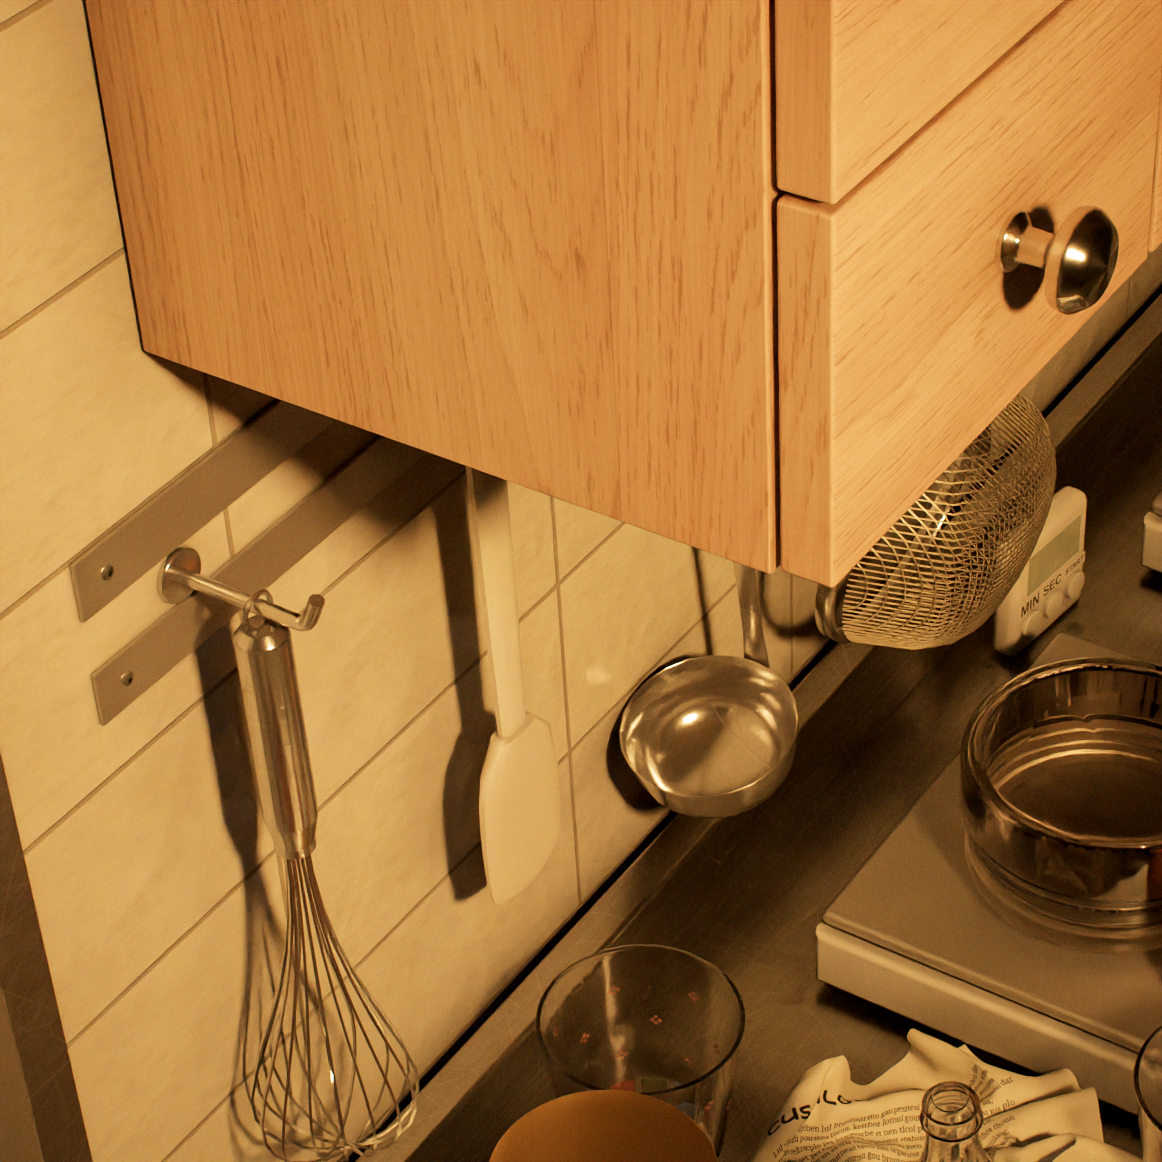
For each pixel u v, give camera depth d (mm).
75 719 1066
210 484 1086
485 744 1327
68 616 1044
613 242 875
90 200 983
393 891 1299
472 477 1179
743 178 833
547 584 1328
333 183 928
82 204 981
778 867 1546
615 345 898
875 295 863
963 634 1463
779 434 882
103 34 951
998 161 907
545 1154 1216
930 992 1426
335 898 1259
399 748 1265
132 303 1019
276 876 1214
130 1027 1159
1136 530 1759
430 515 1226
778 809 1545
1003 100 896
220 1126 1239
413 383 959
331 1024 1290
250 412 1097
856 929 1439
